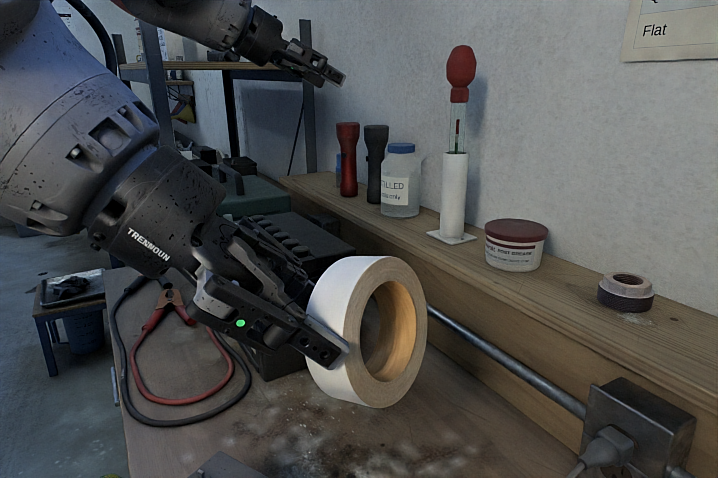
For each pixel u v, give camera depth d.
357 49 1.220
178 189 0.276
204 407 0.702
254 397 0.721
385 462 0.600
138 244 0.272
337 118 1.382
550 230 0.790
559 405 0.621
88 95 0.254
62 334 2.654
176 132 3.572
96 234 0.269
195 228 0.286
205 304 0.254
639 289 0.571
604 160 0.687
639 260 0.669
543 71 0.750
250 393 0.730
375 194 1.044
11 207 0.254
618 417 0.491
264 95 1.891
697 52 0.563
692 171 0.593
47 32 0.253
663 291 0.648
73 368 2.349
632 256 0.676
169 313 0.975
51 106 0.241
